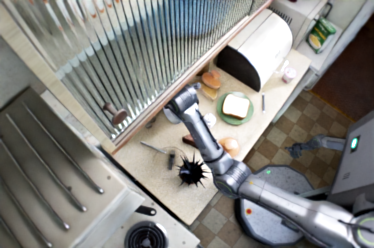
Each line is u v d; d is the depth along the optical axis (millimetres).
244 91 1123
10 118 481
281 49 1115
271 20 1102
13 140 467
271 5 1204
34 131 477
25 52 193
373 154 561
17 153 454
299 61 1211
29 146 453
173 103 640
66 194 419
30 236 381
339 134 1983
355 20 1381
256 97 1108
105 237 534
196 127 677
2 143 453
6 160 446
